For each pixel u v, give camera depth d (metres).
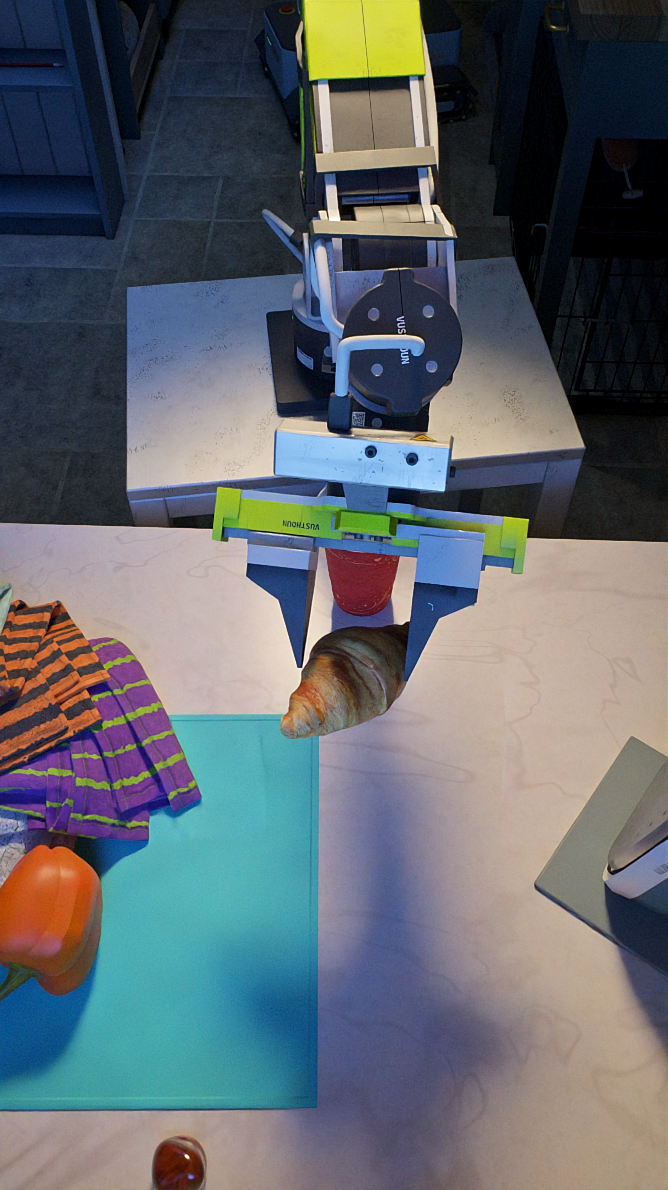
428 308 0.510
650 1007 0.660
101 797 0.709
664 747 0.773
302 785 0.754
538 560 0.881
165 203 2.797
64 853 0.660
